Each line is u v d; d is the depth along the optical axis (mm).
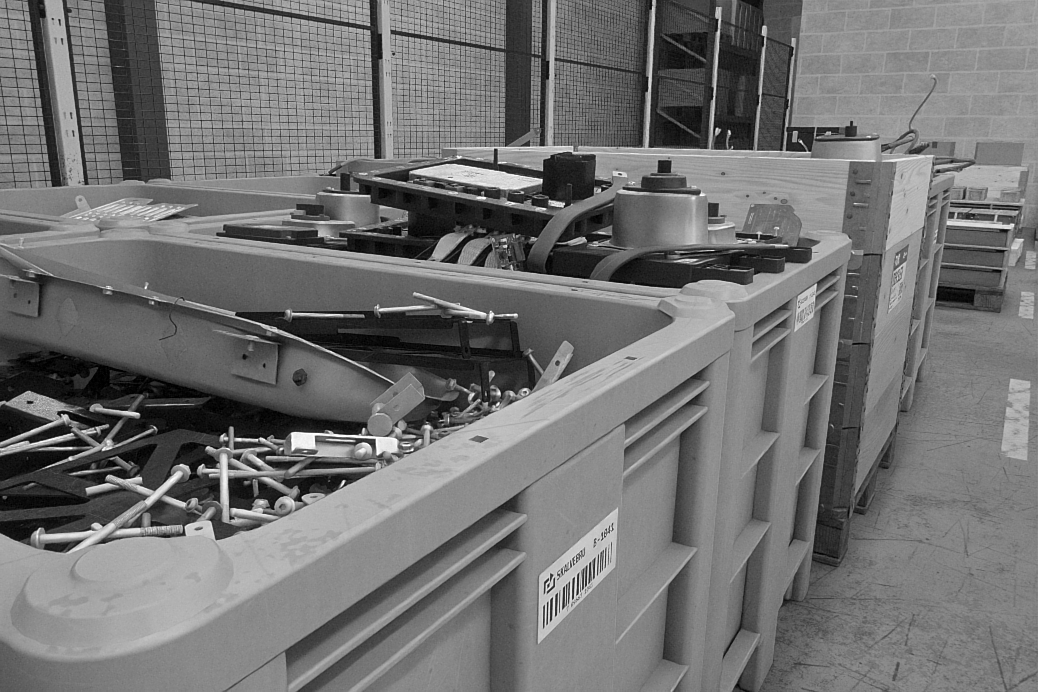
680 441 924
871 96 10017
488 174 1550
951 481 2403
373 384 994
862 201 1714
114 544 366
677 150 2717
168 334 1106
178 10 6989
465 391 1075
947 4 9399
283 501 664
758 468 1343
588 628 696
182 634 329
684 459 926
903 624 1693
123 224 1651
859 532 2084
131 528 629
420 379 1117
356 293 1218
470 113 10752
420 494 454
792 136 9130
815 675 1528
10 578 362
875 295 1768
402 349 1127
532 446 555
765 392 1309
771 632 1493
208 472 792
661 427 834
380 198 1464
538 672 624
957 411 3021
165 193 2745
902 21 9674
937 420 2921
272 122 8014
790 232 1660
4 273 1270
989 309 4776
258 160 7936
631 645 892
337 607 406
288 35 8026
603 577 706
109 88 6575
